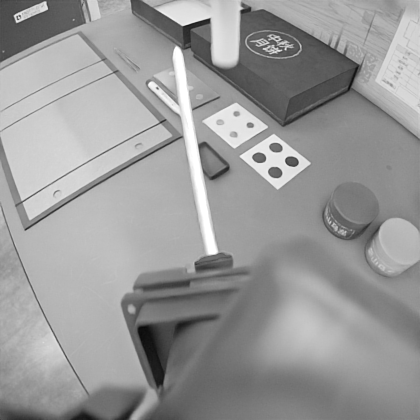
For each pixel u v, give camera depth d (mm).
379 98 629
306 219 471
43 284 368
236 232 446
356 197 436
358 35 576
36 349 982
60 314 352
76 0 1431
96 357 332
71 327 346
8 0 1132
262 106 588
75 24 1540
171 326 163
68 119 529
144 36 711
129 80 607
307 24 655
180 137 531
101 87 585
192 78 620
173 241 428
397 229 415
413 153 580
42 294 361
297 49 604
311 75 556
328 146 559
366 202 433
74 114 538
